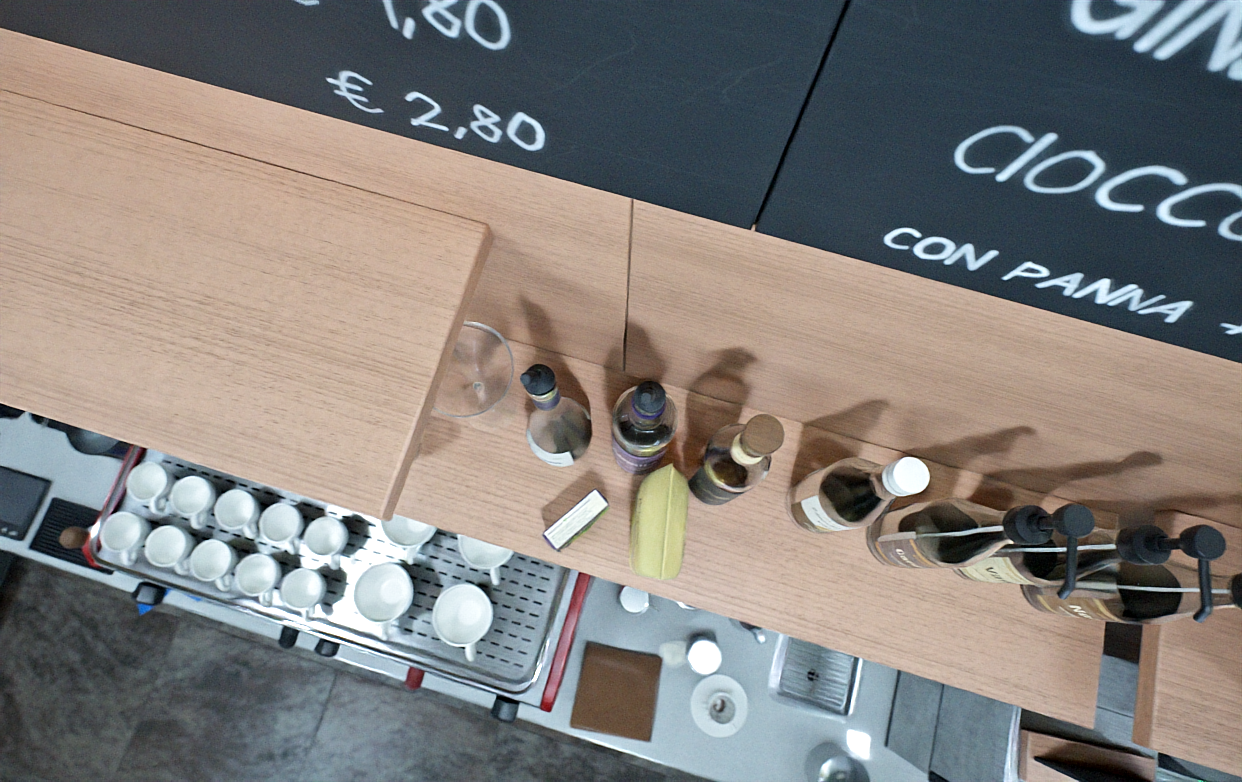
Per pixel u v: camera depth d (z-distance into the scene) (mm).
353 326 587
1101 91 292
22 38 537
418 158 535
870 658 855
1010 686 848
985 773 1065
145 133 631
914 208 405
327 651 1122
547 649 1054
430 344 584
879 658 855
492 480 906
